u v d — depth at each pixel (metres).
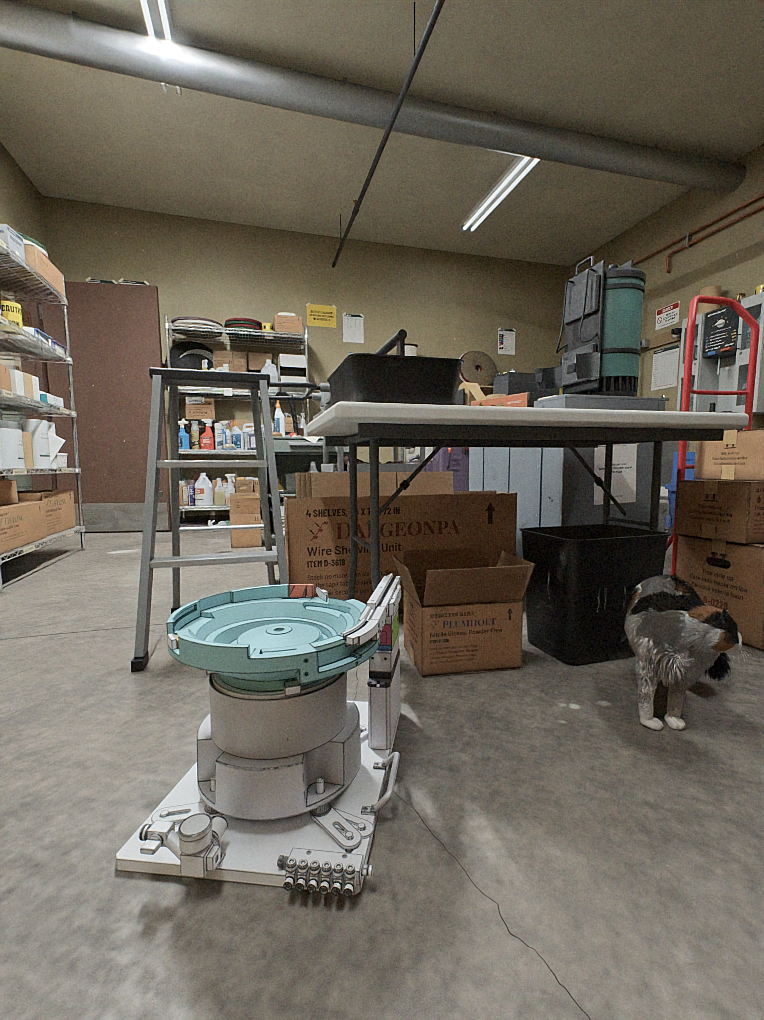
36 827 0.808
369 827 0.765
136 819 0.820
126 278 4.441
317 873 0.660
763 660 1.468
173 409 1.699
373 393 1.127
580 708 1.177
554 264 5.626
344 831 0.758
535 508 2.207
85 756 0.999
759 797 0.871
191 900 0.669
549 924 0.632
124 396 4.215
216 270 4.640
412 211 4.437
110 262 4.395
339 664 0.739
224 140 3.488
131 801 0.864
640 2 2.503
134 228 4.422
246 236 4.685
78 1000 0.552
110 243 4.382
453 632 1.343
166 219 4.485
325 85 2.826
